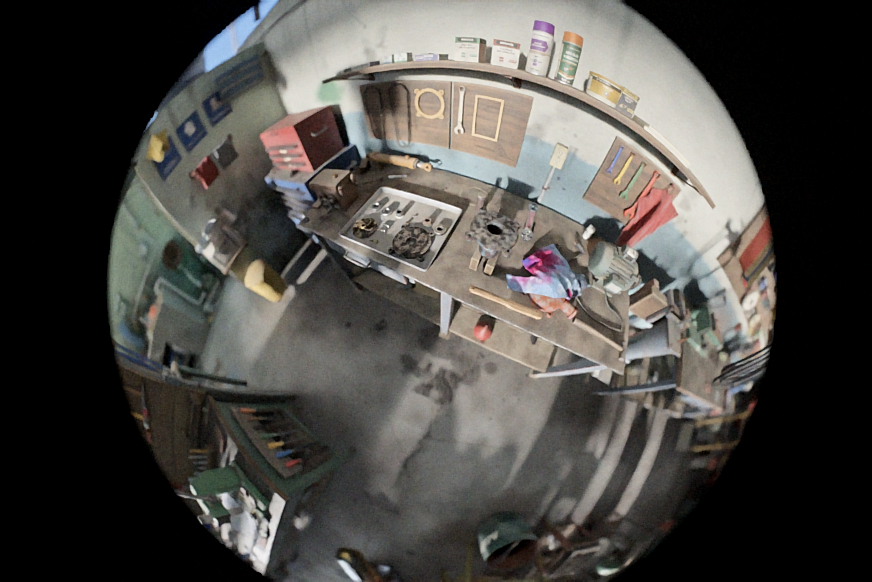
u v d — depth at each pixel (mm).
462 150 849
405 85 617
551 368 1077
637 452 859
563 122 520
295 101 797
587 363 739
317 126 780
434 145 885
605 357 569
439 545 676
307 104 821
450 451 1104
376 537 684
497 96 543
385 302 1587
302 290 1629
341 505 819
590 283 704
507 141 707
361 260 875
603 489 765
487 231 577
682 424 782
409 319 1528
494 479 988
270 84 582
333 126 877
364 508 835
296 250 1800
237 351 1315
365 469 1010
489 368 1367
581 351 586
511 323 638
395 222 823
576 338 608
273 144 812
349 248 770
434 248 762
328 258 1779
